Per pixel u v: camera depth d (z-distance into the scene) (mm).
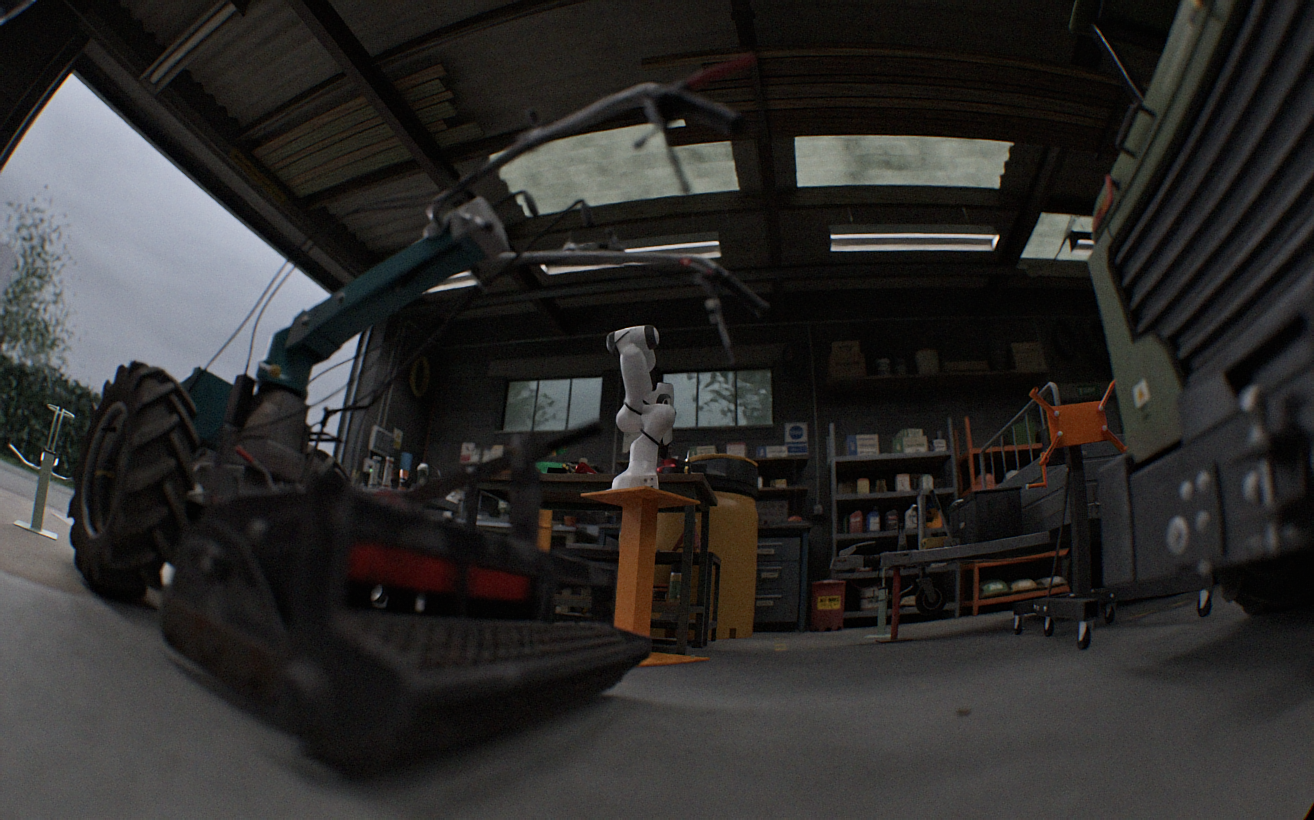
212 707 457
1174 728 268
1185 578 865
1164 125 449
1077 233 3214
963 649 1587
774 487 4788
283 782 339
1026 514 2278
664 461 2718
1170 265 551
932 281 5049
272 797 301
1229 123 294
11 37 1194
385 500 539
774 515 4904
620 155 4053
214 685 544
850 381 4889
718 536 3463
